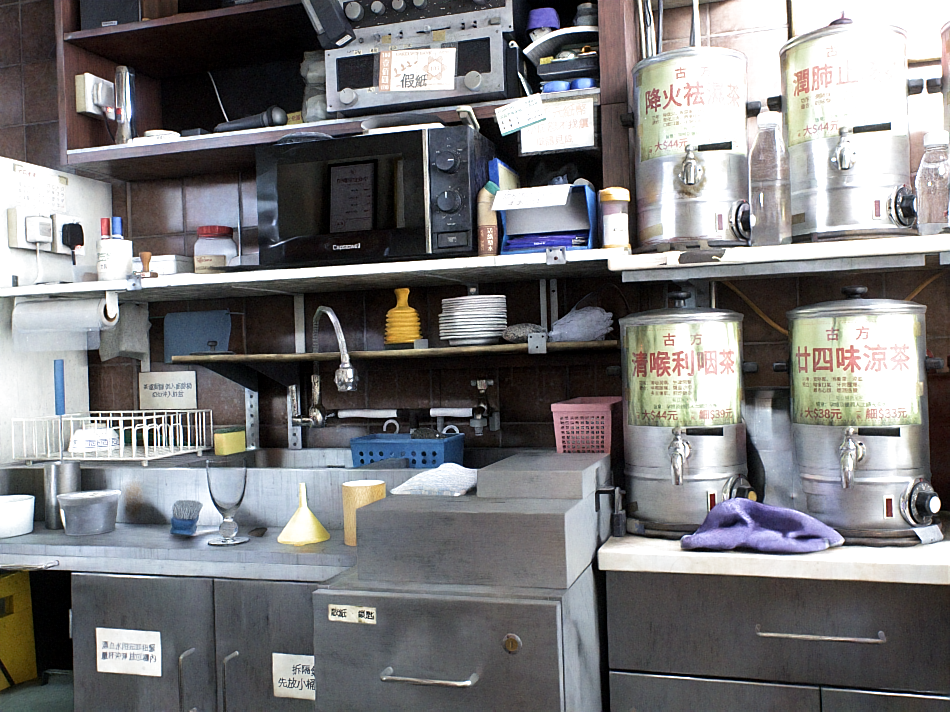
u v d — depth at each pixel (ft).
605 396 6.118
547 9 5.884
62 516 5.780
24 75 7.905
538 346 5.560
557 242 5.347
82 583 5.425
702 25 6.220
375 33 6.037
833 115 4.874
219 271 6.908
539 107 5.799
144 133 7.241
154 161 6.883
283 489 5.795
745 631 4.404
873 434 4.271
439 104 6.031
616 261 5.026
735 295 6.173
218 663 5.156
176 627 5.236
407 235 5.614
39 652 6.885
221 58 7.398
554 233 5.538
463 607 3.991
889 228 4.802
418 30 5.998
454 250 5.534
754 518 4.470
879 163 4.838
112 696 5.369
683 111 5.154
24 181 6.768
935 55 5.746
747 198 5.291
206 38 6.937
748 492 4.741
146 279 6.134
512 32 5.965
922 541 4.403
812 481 4.621
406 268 5.579
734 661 4.421
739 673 4.415
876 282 5.914
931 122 5.810
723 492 4.748
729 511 4.411
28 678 6.671
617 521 4.596
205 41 7.000
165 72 7.711
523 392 6.618
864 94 4.830
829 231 4.859
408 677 3.953
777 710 4.365
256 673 5.085
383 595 4.110
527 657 3.908
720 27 6.186
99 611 5.391
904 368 4.455
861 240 4.672
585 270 5.922
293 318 7.165
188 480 6.001
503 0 5.828
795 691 4.340
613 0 5.667
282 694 5.036
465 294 6.743
